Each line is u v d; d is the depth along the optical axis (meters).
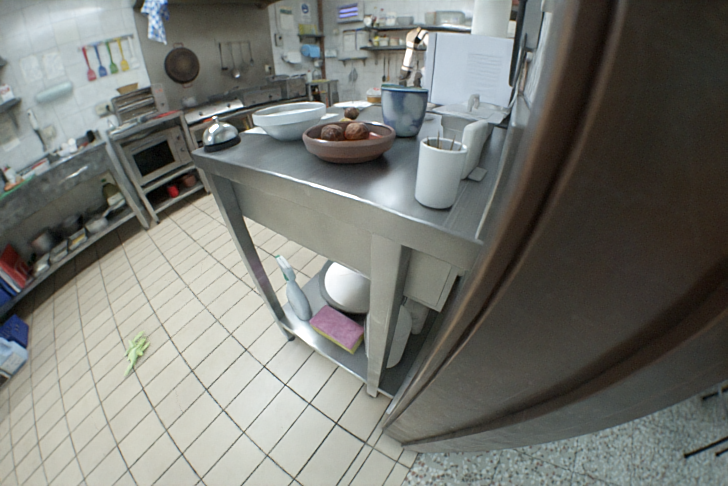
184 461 0.546
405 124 0.387
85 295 1.060
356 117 0.525
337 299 0.891
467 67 0.600
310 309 0.832
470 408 0.194
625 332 0.068
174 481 0.482
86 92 1.053
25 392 0.483
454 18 1.800
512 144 0.129
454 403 0.206
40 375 0.589
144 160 1.436
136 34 1.154
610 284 0.065
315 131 0.346
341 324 0.761
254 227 1.613
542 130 0.061
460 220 0.209
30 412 0.428
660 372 0.053
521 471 0.534
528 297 0.092
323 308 0.810
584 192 0.057
